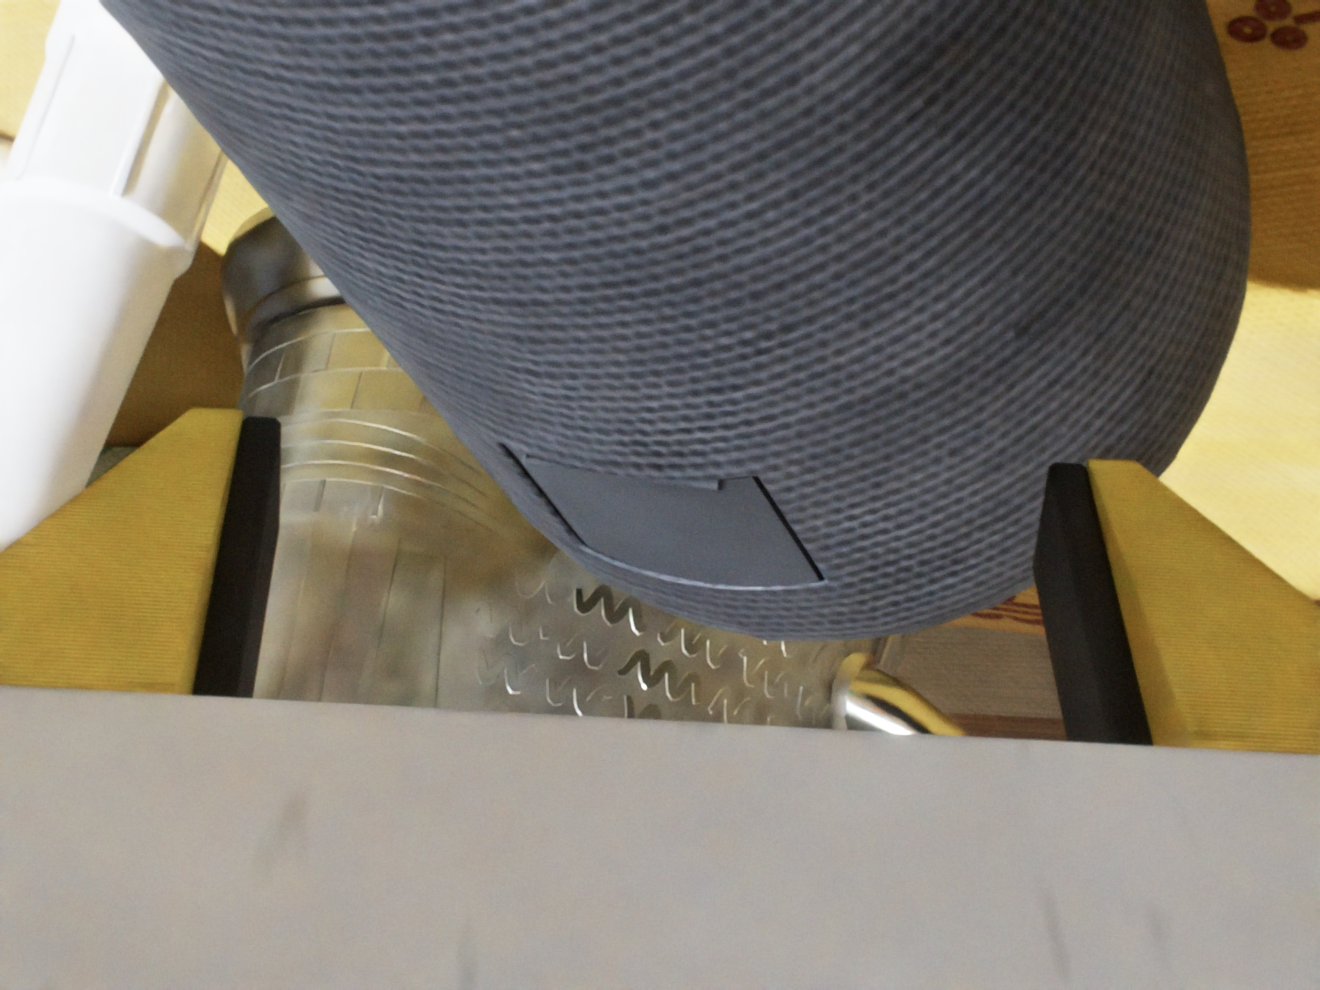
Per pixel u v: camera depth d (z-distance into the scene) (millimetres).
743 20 193
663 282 215
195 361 456
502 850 104
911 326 228
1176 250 249
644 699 363
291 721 109
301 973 98
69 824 103
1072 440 252
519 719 110
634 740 109
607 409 233
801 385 230
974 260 225
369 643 363
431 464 369
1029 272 231
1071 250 233
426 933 100
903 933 102
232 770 106
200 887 101
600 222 208
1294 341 355
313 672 365
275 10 189
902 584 260
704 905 102
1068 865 105
